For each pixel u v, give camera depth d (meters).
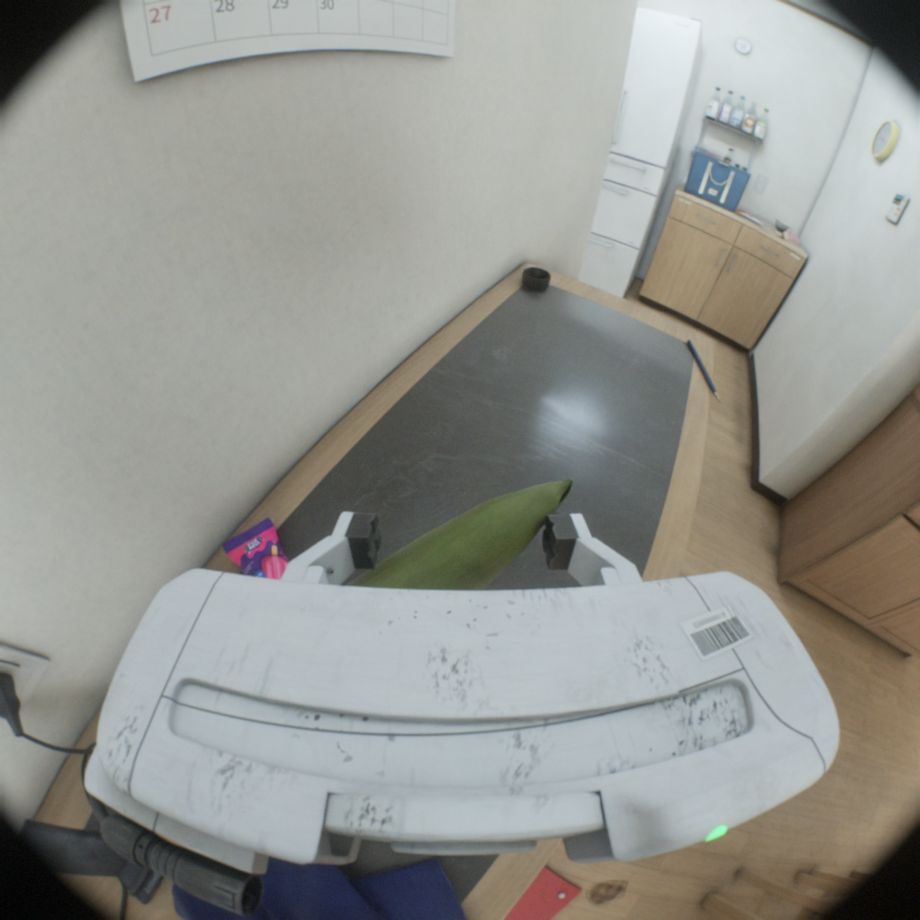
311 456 0.401
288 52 0.134
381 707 0.065
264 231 0.222
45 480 0.141
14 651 0.117
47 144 0.058
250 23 0.094
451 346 0.522
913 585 0.667
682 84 1.008
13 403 0.107
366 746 0.059
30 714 0.124
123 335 0.164
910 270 0.540
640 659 0.074
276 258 0.246
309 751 0.056
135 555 0.233
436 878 0.164
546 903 0.555
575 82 0.458
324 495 0.372
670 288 2.161
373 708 0.065
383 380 0.485
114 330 0.157
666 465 0.412
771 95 1.024
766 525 1.352
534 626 0.085
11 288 0.082
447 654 0.078
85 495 0.175
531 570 0.335
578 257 1.116
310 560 0.113
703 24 0.892
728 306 1.979
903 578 0.694
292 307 0.290
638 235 1.822
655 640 0.078
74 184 0.087
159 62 0.075
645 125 1.296
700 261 1.891
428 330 0.524
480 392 0.468
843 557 0.858
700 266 1.915
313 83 0.168
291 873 0.149
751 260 1.663
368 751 0.058
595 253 2.074
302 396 0.359
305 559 0.114
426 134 0.295
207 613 0.081
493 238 0.547
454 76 0.263
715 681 0.065
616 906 0.523
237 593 0.088
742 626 0.077
